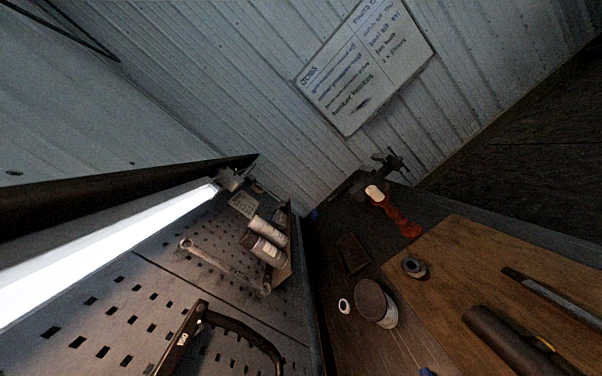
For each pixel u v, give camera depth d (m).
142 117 0.802
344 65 1.136
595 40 1.139
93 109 0.589
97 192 0.165
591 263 0.255
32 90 0.465
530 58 1.202
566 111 1.063
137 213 0.201
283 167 1.369
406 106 1.257
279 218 0.736
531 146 1.073
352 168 1.400
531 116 1.215
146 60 1.097
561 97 1.149
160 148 0.685
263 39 1.092
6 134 0.336
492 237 0.358
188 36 1.068
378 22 1.069
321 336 0.461
